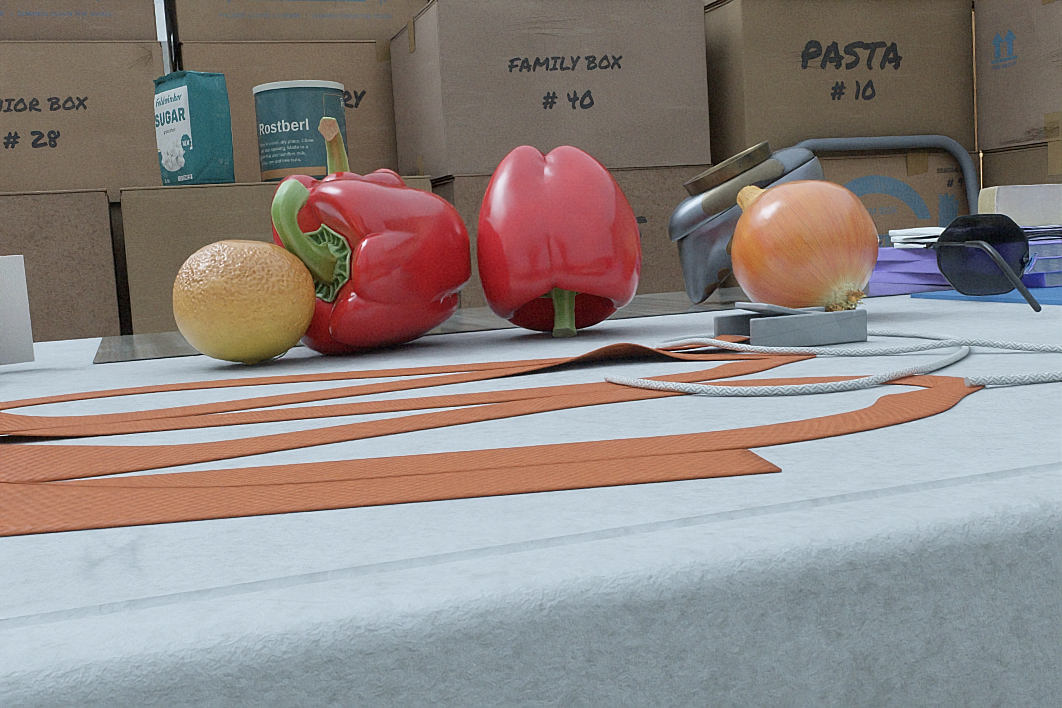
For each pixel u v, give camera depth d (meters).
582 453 0.275
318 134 1.937
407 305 0.571
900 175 2.217
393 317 0.566
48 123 2.177
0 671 0.154
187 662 0.159
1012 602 0.203
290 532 0.217
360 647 0.166
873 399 0.336
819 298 0.603
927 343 0.437
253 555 0.202
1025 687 0.206
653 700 0.182
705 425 0.309
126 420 0.383
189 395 0.451
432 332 0.691
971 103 2.271
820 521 0.202
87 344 0.790
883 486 0.225
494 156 2.028
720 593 0.184
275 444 0.315
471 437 0.312
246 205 1.895
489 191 0.613
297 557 0.199
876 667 0.195
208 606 0.174
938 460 0.246
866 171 2.193
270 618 0.167
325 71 2.340
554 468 0.259
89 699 0.154
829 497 0.220
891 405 0.318
